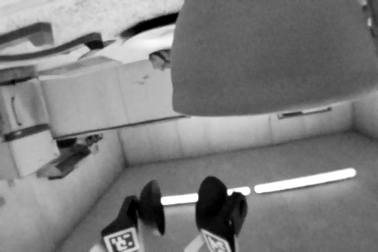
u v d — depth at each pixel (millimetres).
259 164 4398
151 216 142
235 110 121
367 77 114
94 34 324
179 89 156
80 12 229
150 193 149
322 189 3109
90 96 2396
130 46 426
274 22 109
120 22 306
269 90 113
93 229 3256
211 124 5274
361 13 120
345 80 109
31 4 157
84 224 3423
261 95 114
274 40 109
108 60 654
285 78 110
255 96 115
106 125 2438
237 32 116
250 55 114
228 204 130
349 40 109
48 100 2464
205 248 2519
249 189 3593
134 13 279
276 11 109
